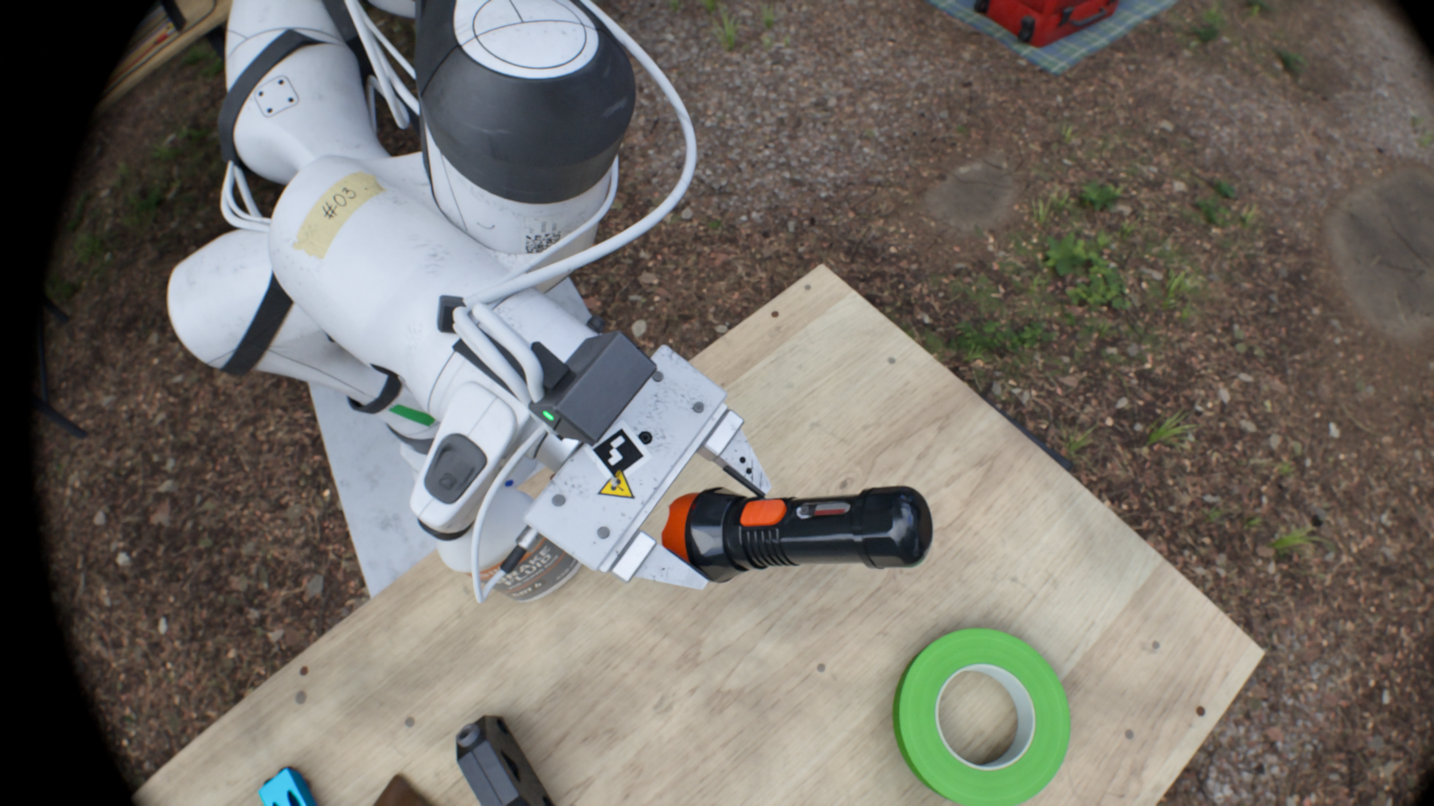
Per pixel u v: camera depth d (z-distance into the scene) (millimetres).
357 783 512
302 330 462
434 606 583
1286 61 2237
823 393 677
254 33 444
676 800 510
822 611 577
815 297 732
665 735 533
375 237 297
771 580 590
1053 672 514
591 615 578
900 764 520
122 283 1843
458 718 539
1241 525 1434
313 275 294
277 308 440
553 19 270
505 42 257
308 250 292
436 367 302
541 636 570
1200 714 528
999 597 580
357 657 561
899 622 572
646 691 549
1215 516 1419
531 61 260
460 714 540
